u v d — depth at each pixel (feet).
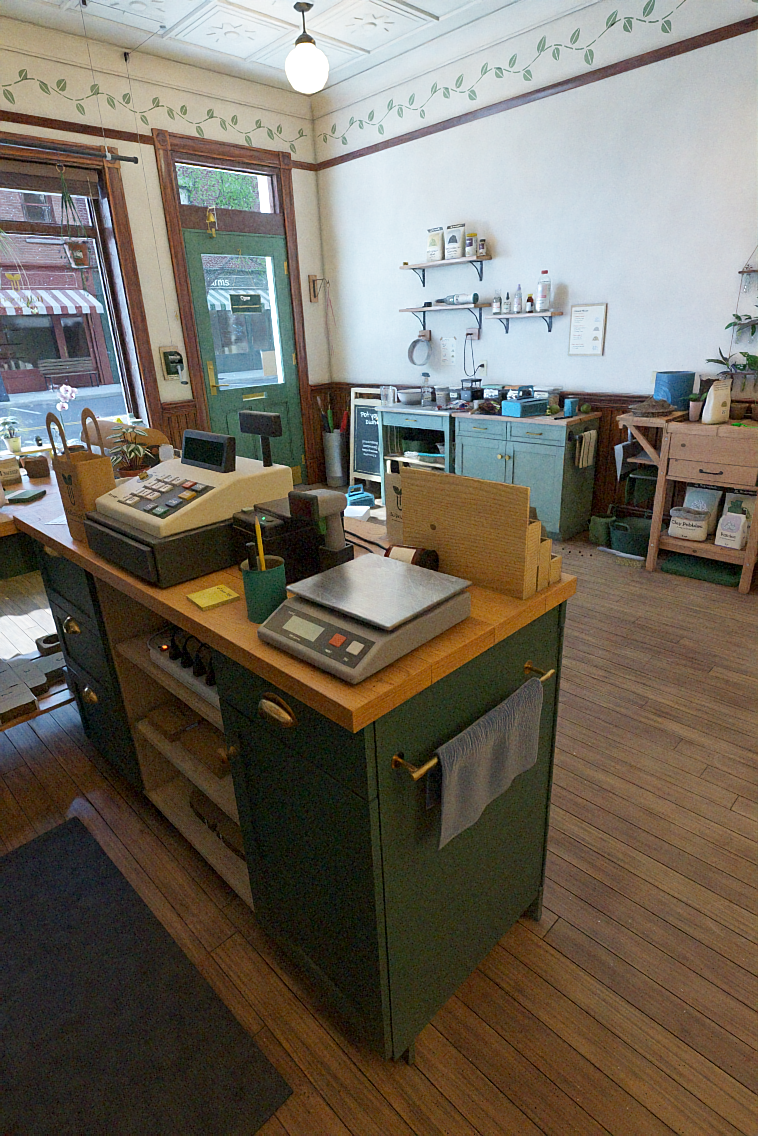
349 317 17.645
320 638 3.023
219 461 4.457
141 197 13.936
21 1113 3.892
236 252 15.847
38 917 5.218
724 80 10.055
